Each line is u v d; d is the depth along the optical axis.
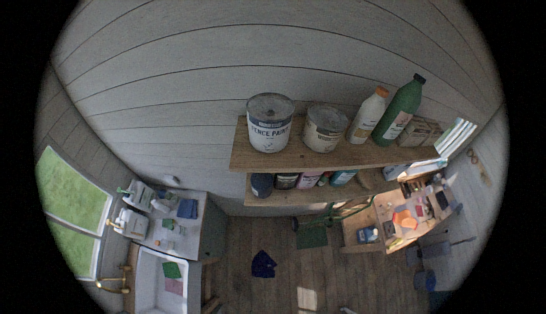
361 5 0.206
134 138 0.526
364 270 1.168
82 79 0.234
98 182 0.473
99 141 0.504
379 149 0.398
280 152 0.376
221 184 0.892
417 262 0.984
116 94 0.336
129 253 0.548
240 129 0.424
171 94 0.383
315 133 0.341
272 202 0.602
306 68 0.351
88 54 0.185
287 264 1.311
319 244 1.464
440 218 0.729
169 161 0.680
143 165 0.724
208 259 0.984
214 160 0.671
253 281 1.157
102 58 0.221
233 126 0.506
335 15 0.237
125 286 0.361
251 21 0.255
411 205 0.905
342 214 1.502
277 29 0.272
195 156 0.644
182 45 0.276
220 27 0.259
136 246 0.604
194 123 0.484
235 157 0.358
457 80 0.278
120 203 0.629
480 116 0.397
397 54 0.293
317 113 0.355
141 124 0.464
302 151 0.381
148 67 0.299
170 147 0.587
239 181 0.854
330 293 1.029
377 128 0.400
